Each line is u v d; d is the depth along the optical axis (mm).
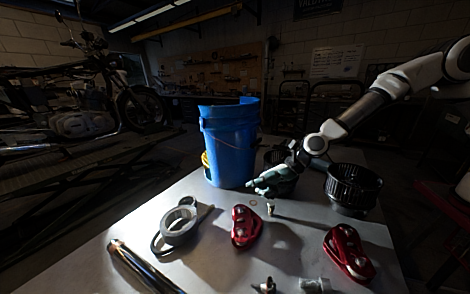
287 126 3832
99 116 1535
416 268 1084
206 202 596
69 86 2694
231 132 521
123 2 4245
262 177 464
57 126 1299
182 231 421
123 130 3320
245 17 3669
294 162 435
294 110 3534
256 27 3623
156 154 2932
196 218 459
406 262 1120
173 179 2165
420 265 1100
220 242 447
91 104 1506
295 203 576
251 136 593
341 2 2741
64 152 1447
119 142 1898
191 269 386
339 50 2988
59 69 1382
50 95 1277
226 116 508
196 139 3609
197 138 3669
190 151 3006
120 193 1927
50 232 1447
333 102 2842
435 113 2643
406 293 330
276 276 366
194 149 3087
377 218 505
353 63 2950
